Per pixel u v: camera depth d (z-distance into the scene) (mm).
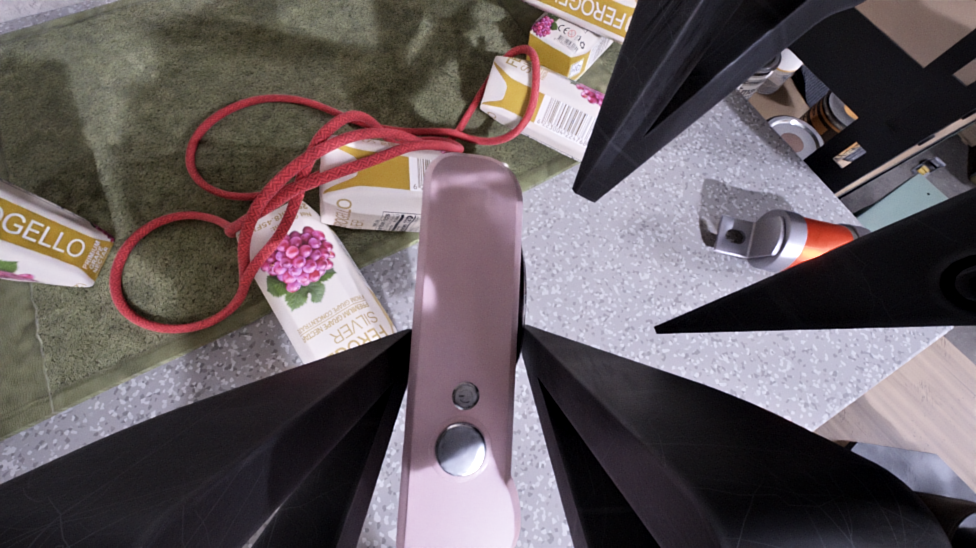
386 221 196
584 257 246
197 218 232
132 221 232
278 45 288
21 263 182
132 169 245
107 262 223
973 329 1183
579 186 82
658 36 63
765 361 229
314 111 269
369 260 233
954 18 241
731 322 58
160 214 235
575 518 66
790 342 234
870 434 396
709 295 242
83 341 207
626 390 54
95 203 235
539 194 261
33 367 201
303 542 61
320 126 264
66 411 199
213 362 211
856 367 231
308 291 184
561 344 81
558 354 74
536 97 224
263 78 276
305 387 58
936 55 228
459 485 81
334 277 187
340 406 60
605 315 233
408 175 185
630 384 56
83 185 239
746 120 294
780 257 221
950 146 1437
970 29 238
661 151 279
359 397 68
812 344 235
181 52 280
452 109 276
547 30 256
